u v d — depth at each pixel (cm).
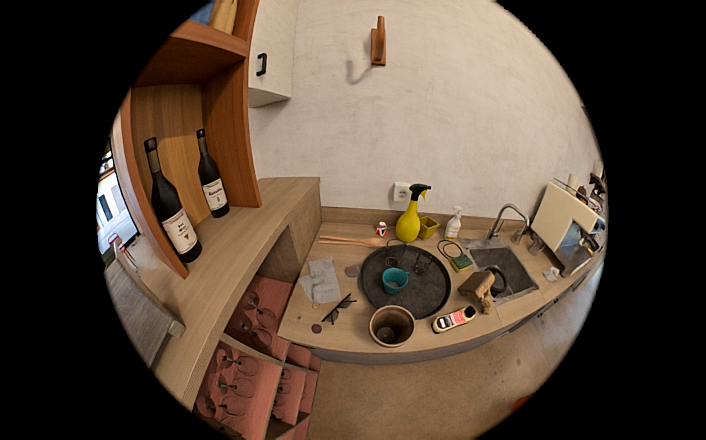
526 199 62.7
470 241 68.8
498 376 39.2
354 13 28.7
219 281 21.1
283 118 59.5
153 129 12.9
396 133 59.9
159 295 12.2
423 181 69.5
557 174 45.0
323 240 69.7
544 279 34.5
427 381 61.1
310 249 66.1
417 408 42.4
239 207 46.7
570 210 27.7
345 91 52.2
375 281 52.0
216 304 16.9
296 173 73.7
